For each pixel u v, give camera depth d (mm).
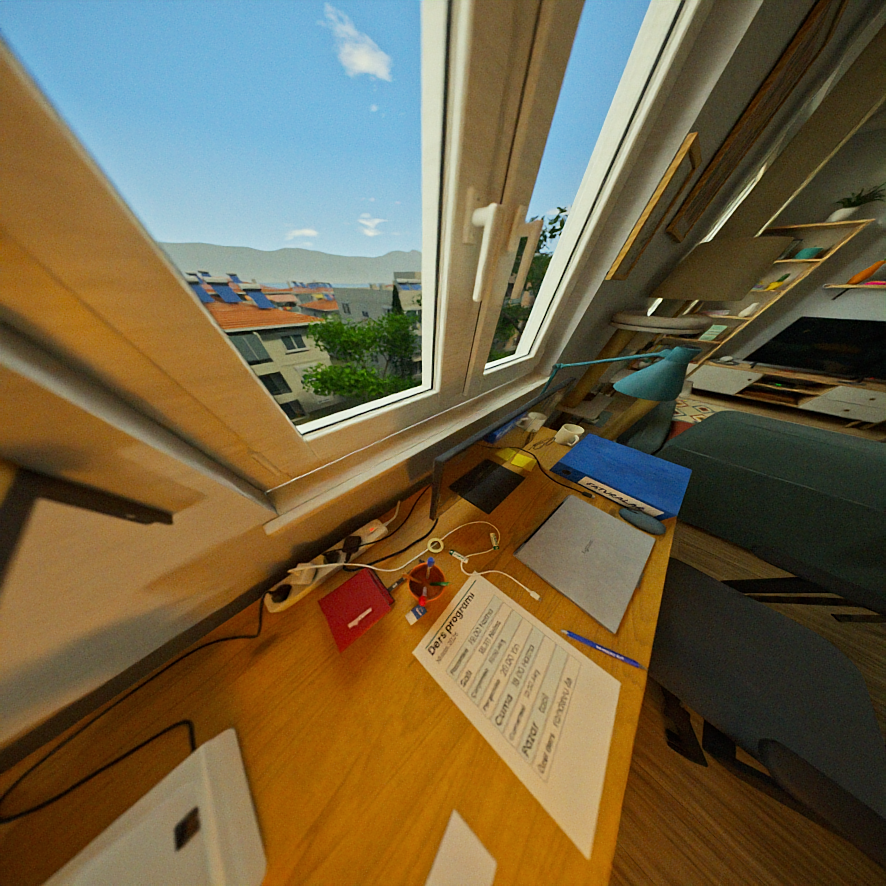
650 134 498
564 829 263
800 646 572
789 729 465
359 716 330
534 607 444
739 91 504
